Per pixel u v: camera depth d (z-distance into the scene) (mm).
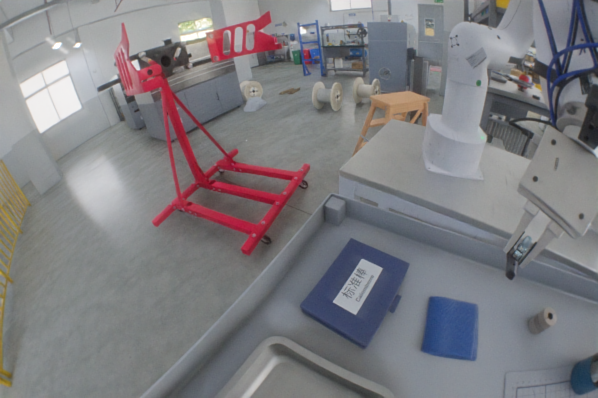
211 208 1634
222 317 207
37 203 2413
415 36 6168
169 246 1363
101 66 4867
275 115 3126
